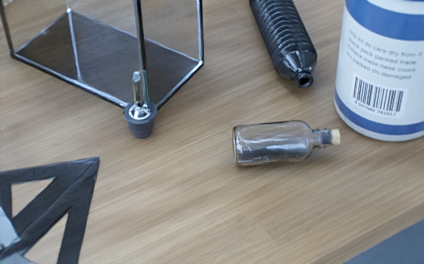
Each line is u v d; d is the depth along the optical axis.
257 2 0.933
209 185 0.789
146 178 0.798
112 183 0.794
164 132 0.841
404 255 1.480
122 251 0.737
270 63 0.911
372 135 0.816
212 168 0.804
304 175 0.793
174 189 0.786
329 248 0.732
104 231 0.754
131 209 0.771
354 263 1.471
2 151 0.830
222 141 0.829
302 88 0.858
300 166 0.802
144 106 0.815
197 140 0.831
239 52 0.926
